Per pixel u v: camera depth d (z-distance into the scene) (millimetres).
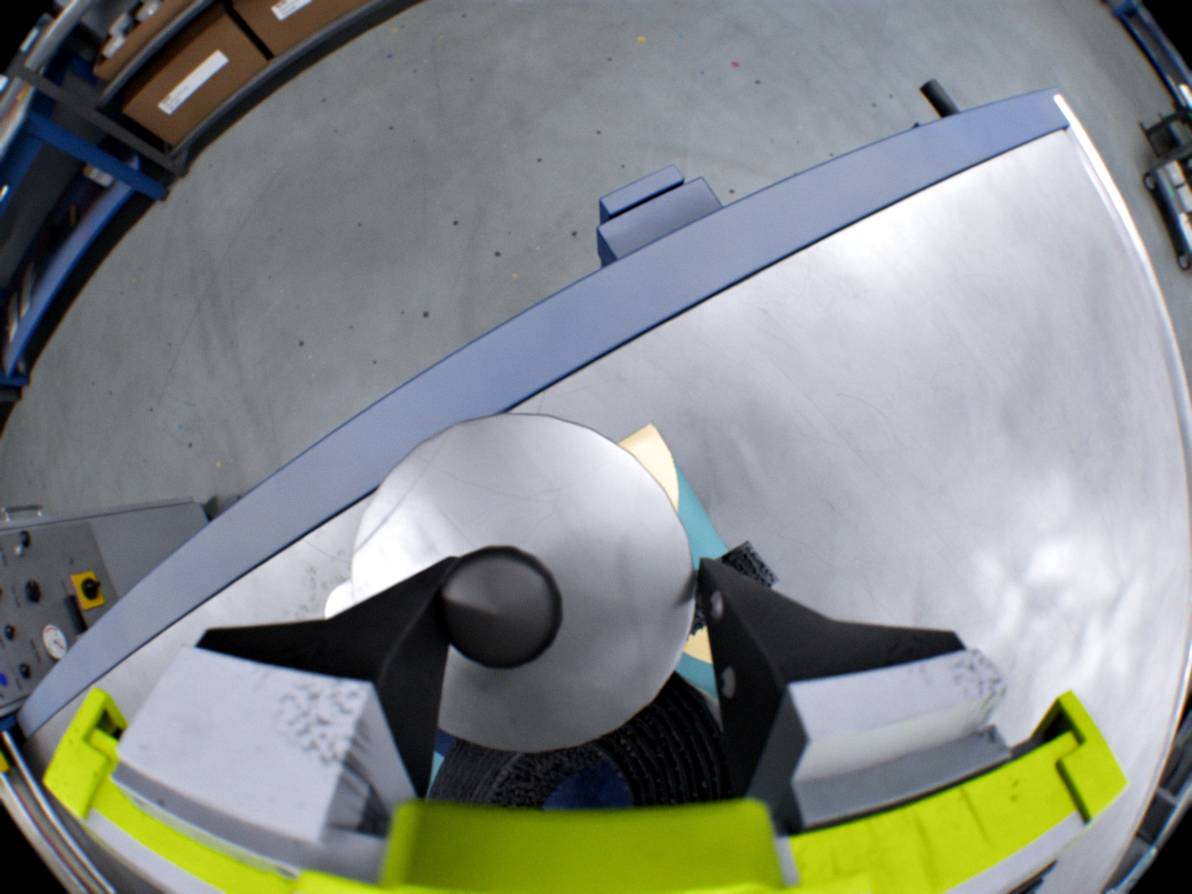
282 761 52
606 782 221
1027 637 264
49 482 1244
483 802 163
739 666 93
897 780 59
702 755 126
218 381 1231
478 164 1223
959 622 265
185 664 63
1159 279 1188
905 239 266
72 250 1062
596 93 1220
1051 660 264
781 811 64
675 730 138
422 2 1228
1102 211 263
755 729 80
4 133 361
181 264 1235
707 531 267
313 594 270
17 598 433
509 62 1223
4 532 455
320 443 271
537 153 1221
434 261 1223
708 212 287
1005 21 1200
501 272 1221
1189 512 270
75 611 489
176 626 272
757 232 268
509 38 1224
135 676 272
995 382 265
